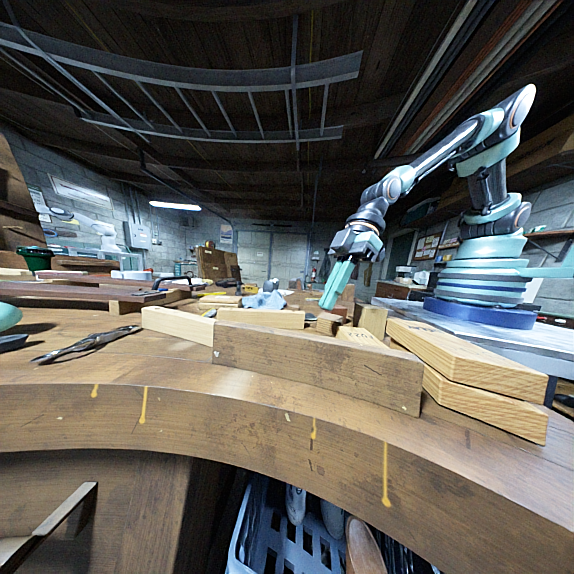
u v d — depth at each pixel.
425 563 0.322
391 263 3.800
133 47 1.489
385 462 0.144
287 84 1.168
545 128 1.902
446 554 0.144
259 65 1.378
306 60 1.327
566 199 1.595
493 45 1.034
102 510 0.319
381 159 1.626
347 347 0.171
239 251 4.768
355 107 1.553
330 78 1.129
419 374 0.161
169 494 0.266
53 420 0.194
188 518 0.281
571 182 1.603
